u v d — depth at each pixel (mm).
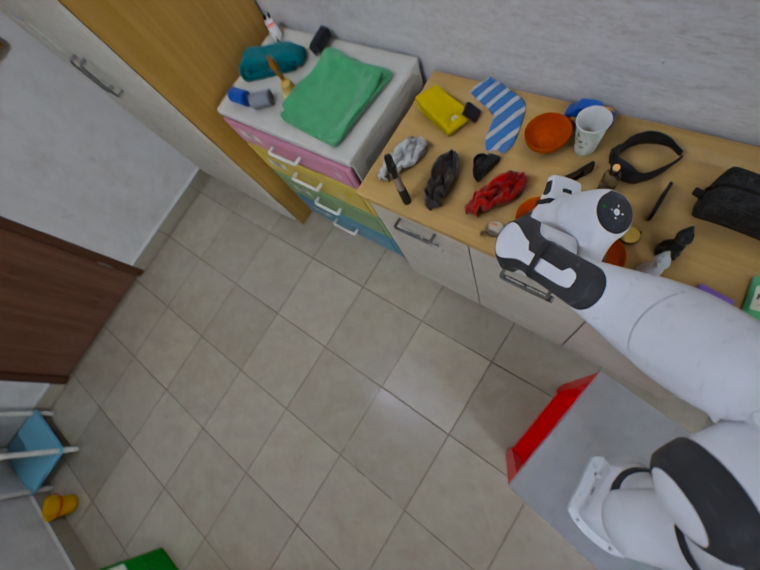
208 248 2522
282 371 2067
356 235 2166
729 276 806
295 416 1966
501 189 1005
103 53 1214
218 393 2162
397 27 1177
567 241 607
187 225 2654
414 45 1205
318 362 2012
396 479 1713
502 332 1748
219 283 2401
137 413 2313
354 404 1880
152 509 2083
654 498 546
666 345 368
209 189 2688
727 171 802
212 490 1998
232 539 1884
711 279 815
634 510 554
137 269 2619
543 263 533
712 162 882
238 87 1481
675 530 479
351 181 1308
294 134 1304
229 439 2053
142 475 2170
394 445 1759
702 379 335
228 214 2553
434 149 1145
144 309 2553
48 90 1835
